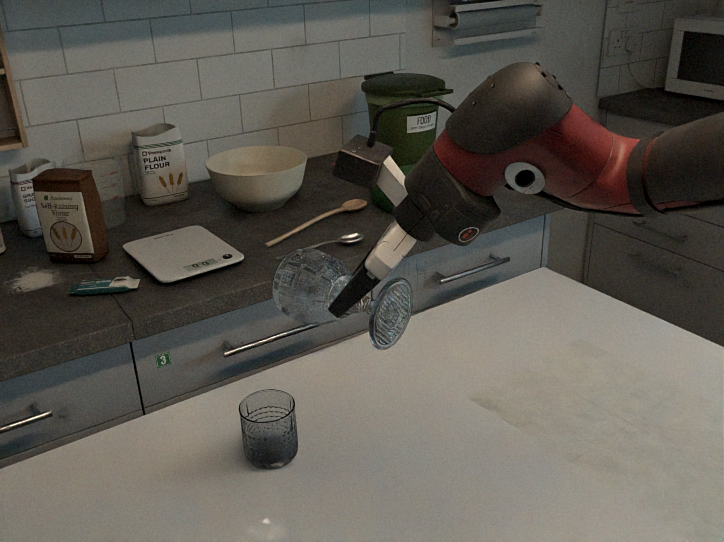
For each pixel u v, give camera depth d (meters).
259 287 1.305
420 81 1.804
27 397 1.181
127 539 0.946
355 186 1.772
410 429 1.133
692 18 2.428
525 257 1.740
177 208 1.671
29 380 1.173
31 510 0.999
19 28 1.510
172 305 1.238
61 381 1.204
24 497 1.022
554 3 2.307
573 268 2.846
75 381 1.217
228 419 1.171
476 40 2.076
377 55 2.007
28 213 1.511
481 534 0.935
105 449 1.112
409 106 1.781
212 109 1.801
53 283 1.329
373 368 1.292
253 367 1.411
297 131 1.953
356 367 1.297
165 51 1.689
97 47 1.605
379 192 1.603
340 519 0.966
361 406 1.191
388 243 0.770
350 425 1.147
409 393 1.220
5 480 1.056
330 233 1.506
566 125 0.700
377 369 1.289
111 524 0.970
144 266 1.345
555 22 2.338
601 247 2.752
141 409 1.309
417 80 1.813
